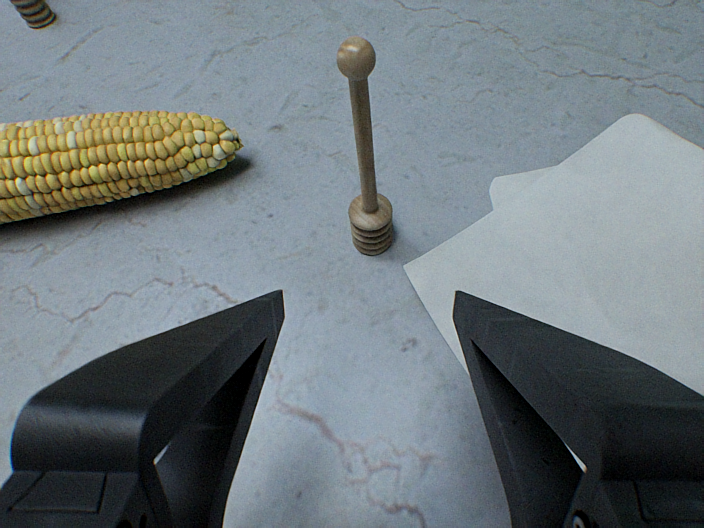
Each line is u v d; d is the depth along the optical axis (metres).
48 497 0.068
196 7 0.339
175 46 0.320
